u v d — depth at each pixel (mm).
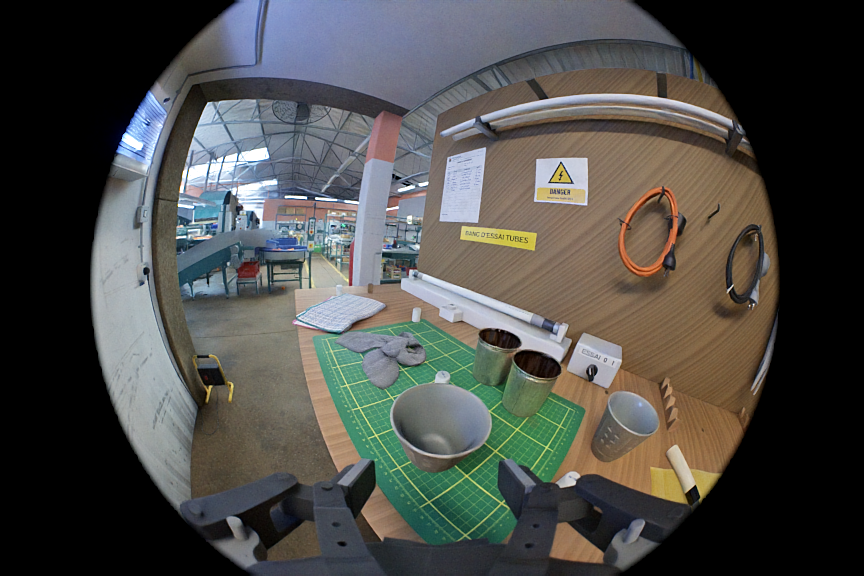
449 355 382
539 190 486
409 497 110
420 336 447
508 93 485
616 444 107
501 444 181
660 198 209
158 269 292
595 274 390
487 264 654
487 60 484
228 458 334
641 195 265
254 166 8498
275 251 2466
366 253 1246
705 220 125
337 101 830
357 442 165
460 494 117
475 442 128
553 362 245
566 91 328
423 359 351
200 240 2798
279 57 286
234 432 508
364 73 602
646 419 109
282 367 1234
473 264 701
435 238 854
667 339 228
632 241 305
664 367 222
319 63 443
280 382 1075
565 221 441
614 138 278
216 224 4625
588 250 400
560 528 55
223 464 278
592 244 390
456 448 164
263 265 4519
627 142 252
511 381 238
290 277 3779
